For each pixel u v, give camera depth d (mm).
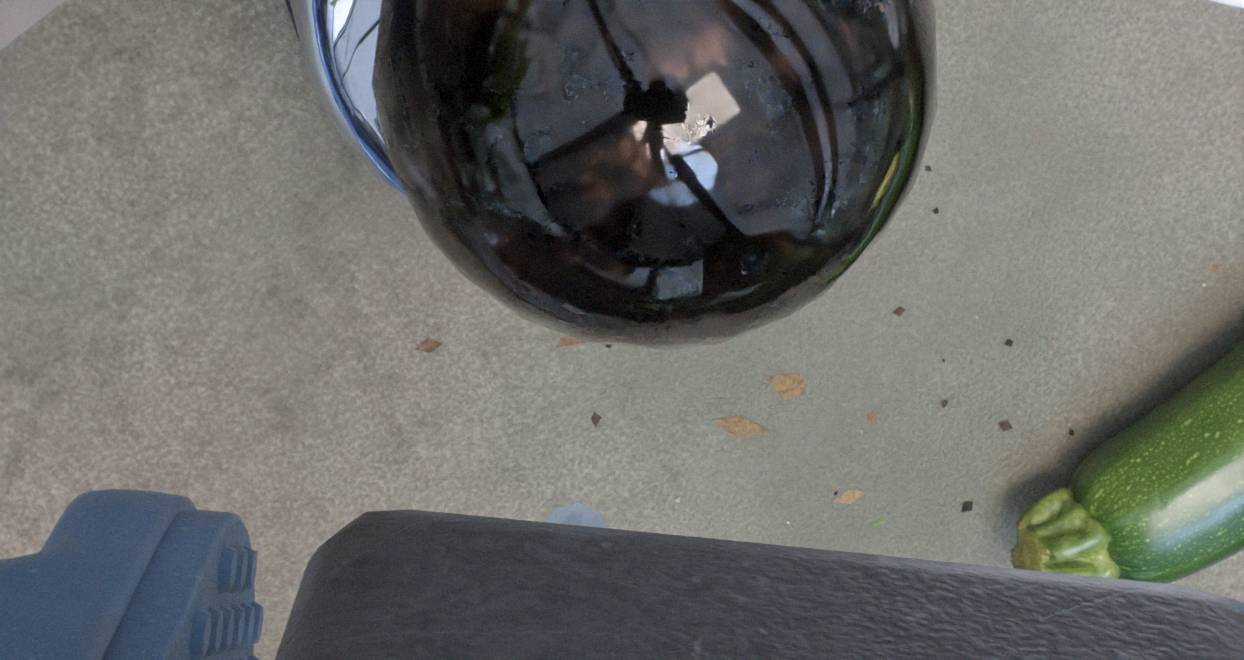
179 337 429
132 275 421
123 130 409
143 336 428
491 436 455
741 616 65
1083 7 438
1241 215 470
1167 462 462
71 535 128
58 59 401
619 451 464
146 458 440
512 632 63
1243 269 477
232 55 407
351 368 440
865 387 469
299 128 415
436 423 451
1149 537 461
